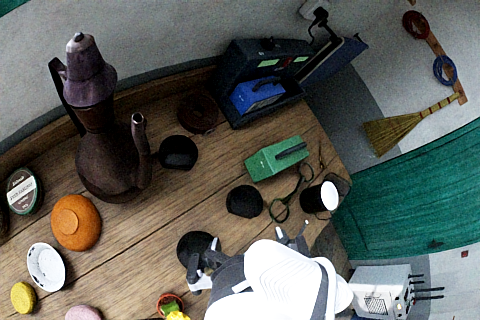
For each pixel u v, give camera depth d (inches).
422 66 26.61
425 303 39.31
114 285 11.77
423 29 21.26
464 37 12.92
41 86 8.03
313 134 27.86
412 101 32.62
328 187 20.18
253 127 22.98
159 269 13.94
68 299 9.23
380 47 32.97
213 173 18.92
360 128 47.63
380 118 41.67
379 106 40.53
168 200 16.24
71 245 10.27
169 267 14.36
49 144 11.73
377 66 36.11
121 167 10.68
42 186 10.96
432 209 35.63
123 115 16.61
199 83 20.70
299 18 19.48
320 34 26.82
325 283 3.87
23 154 9.58
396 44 29.32
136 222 14.44
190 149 17.13
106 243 12.72
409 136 36.69
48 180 11.64
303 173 24.28
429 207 36.43
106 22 8.08
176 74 17.38
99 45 9.31
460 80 19.25
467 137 22.13
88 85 4.88
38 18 4.21
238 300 4.46
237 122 20.44
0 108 5.76
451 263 29.88
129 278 12.57
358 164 52.65
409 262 45.60
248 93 18.71
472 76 15.68
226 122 21.51
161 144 16.24
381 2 21.39
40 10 3.92
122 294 11.78
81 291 10.17
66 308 8.75
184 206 16.69
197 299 14.28
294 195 22.48
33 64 6.21
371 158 48.39
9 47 3.77
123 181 11.35
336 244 69.14
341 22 25.17
